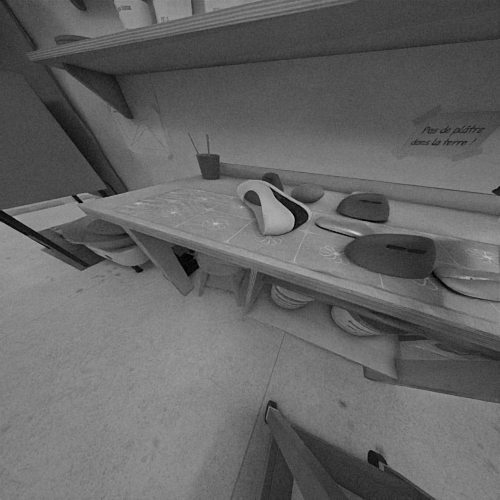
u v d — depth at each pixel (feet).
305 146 1.630
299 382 2.102
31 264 3.651
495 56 0.919
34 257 3.845
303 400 1.960
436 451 1.679
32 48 1.922
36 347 2.303
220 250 0.827
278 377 2.136
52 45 1.884
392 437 1.746
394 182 1.559
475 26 0.791
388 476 1.215
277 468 1.205
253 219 1.113
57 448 1.593
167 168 2.654
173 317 2.760
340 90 1.252
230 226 1.016
